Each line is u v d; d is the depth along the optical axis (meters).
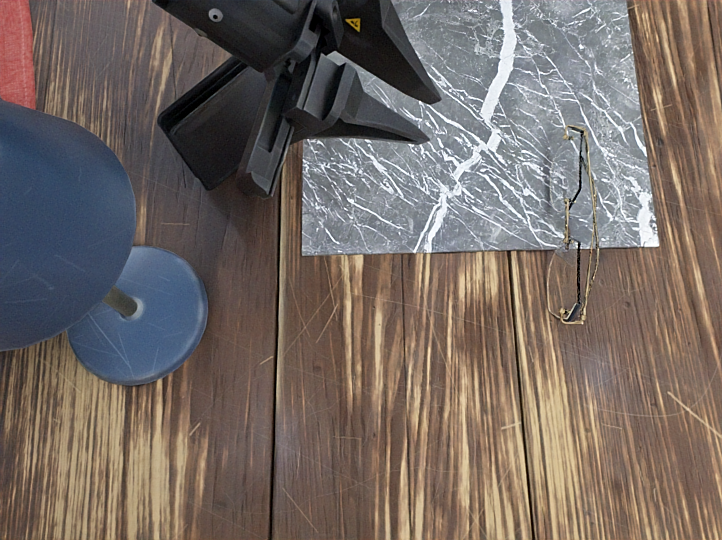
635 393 0.455
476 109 0.514
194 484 0.443
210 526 0.436
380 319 0.471
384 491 0.439
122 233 0.307
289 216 0.494
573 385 0.457
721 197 0.493
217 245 0.489
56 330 0.299
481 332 0.467
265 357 0.465
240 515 0.437
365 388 0.458
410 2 0.541
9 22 0.543
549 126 0.508
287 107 0.315
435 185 0.497
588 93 0.515
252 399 0.457
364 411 0.454
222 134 0.454
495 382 0.458
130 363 0.452
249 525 0.435
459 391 0.456
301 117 0.314
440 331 0.468
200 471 0.445
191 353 0.462
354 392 0.457
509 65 0.524
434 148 0.505
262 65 0.323
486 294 0.475
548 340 0.466
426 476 0.441
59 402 0.460
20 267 0.270
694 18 0.535
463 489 0.439
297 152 0.509
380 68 0.377
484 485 0.439
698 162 0.501
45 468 0.448
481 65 0.524
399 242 0.484
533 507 0.437
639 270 0.479
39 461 0.449
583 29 0.531
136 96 0.524
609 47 0.526
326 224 0.489
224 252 0.488
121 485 0.444
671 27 0.533
